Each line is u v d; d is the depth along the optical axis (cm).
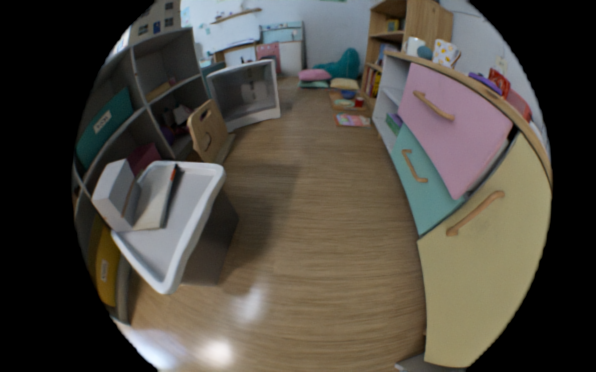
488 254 11.6
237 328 27.5
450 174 21.2
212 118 64.4
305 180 62.5
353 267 40.6
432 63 23.3
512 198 8.6
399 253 42.2
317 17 143.8
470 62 29.1
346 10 129.1
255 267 40.3
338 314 31.9
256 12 130.3
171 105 76.0
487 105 10.3
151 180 31.1
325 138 82.4
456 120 18.2
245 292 35.1
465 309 11.6
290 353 24.1
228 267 39.5
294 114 103.2
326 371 20.0
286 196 57.4
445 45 19.1
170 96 72.1
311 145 78.0
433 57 25.4
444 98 20.1
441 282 21.2
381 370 17.8
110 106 16.2
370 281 37.5
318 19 146.6
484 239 13.4
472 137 15.0
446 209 24.8
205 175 36.5
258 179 63.0
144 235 23.6
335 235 47.5
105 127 17.1
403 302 31.9
